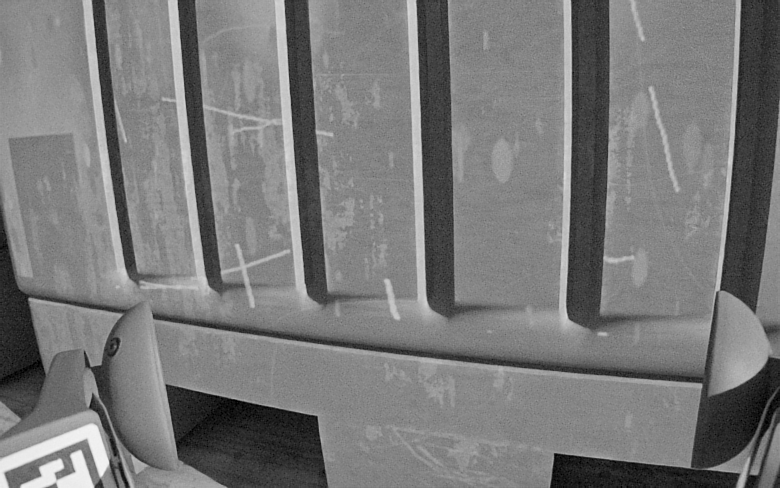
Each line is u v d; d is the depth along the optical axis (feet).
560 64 0.995
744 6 0.887
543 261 1.098
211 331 1.491
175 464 0.356
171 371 1.587
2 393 2.475
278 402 1.465
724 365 0.310
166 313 1.506
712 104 0.917
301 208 1.292
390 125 1.140
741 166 0.957
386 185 1.176
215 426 2.226
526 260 1.110
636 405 1.125
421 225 1.185
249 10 1.186
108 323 1.642
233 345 1.472
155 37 1.291
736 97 0.915
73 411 0.284
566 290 1.115
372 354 1.325
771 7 0.862
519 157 1.065
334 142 1.193
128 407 0.334
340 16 1.118
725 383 0.308
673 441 1.113
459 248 1.154
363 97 1.145
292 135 1.245
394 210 1.184
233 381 1.505
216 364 1.513
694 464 0.333
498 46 1.026
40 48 1.442
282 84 1.208
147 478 1.872
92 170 1.474
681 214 0.982
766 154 0.916
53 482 0.268
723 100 0.909
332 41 1.138
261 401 1.486
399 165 1.155
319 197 1.261
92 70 1.396
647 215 1.005
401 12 1.073
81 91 1.421
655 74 0.940
